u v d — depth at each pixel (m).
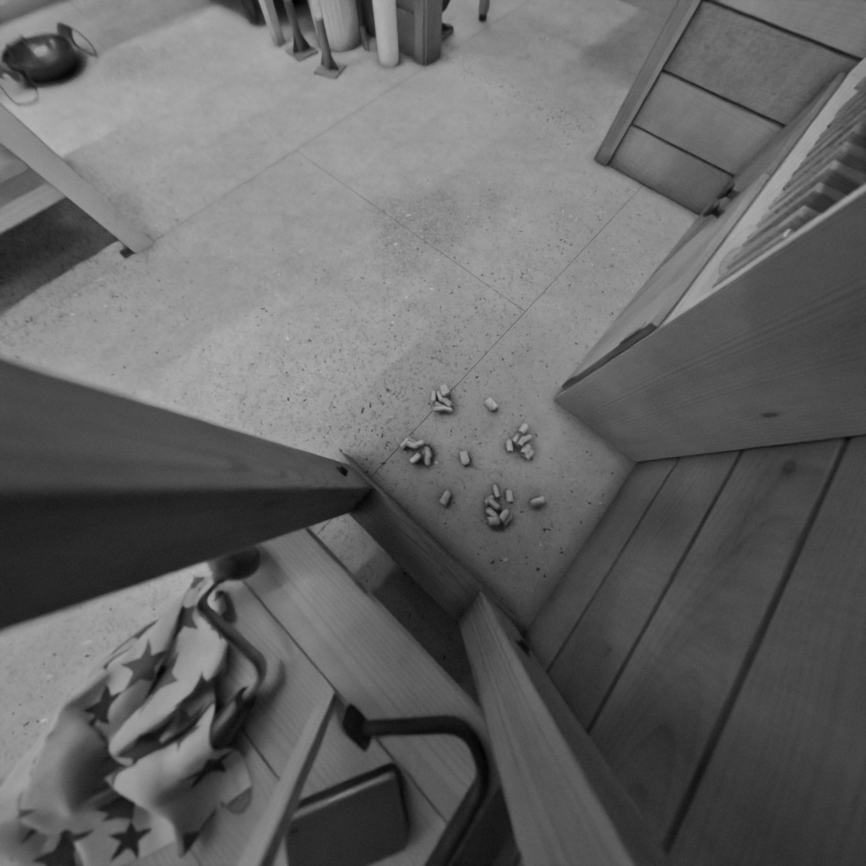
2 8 1.146
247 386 0.713
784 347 0.315
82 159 0.942
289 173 0.938
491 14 1.250
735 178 0.750
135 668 0.286
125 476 0.098
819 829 0.187
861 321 0.261
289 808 0.194
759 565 0.320
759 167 0.568
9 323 0.755
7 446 0.075
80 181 0.666
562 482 0.655
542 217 0.898
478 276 0.826
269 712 0.291
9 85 1.051
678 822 0.239
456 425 0.692
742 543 0.352
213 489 0.134
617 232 0.885
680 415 0.482
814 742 0.211
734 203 0.513
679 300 0.419
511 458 0.670
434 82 1.098
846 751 0.198
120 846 0.259
